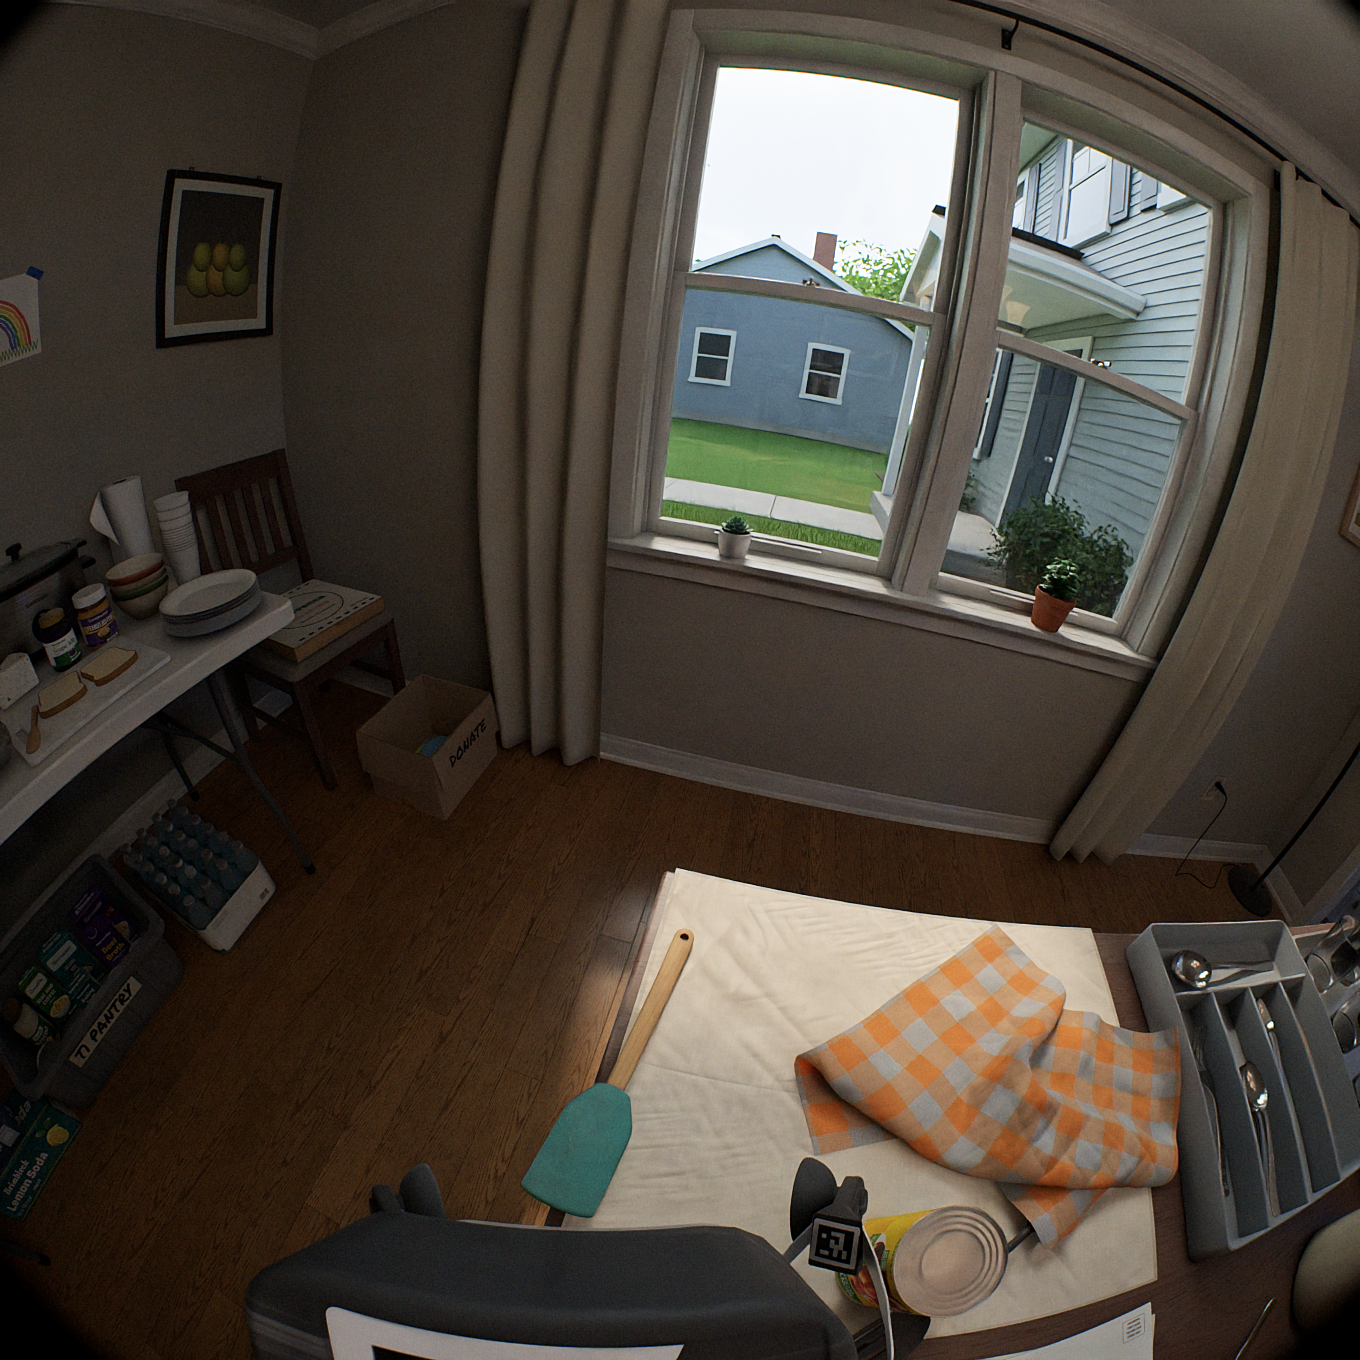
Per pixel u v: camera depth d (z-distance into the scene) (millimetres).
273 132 772
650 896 1284
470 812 1437
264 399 1266
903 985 410
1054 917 1265
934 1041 357
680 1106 307
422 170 936
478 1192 594
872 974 421
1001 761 1448
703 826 1522
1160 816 1413
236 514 1221
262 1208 401
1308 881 1054
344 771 1470
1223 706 1102
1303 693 1057
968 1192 233
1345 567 837
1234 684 1065
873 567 1342
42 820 668
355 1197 507
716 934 451
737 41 708
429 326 1166
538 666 1487
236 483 1197
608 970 1083
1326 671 994
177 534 814
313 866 1127
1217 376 822
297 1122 593
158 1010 642
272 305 1127
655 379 1210
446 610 1604
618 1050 343
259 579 1459
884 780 1568
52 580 559
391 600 1636
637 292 1040
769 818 1578
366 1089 711
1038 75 552
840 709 1479
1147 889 1334
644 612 1459
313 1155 547
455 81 786
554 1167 244
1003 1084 290
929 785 1543
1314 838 1091
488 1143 687
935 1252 150
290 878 1092
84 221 402
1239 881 1292
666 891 489
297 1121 595
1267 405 692
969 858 1479
